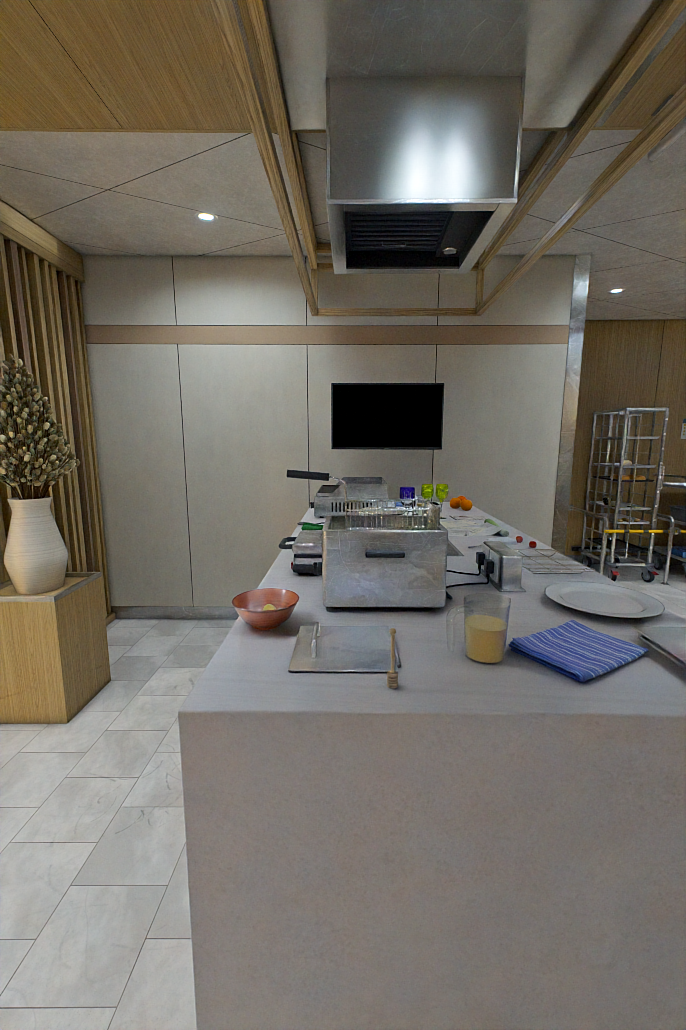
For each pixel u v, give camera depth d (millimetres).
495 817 771
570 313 3094
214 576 3428
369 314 2918
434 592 1159
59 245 2825
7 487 2412
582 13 1220
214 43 1307
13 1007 1119
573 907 799
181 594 3454
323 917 807
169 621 3449
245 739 751
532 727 743
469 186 1471
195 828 779
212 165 2058
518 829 774
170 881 1424
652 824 770
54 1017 1099
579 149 1948
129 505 3342
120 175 2142
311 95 1496
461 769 756
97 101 1531
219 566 3415
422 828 776
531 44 1310
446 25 1250
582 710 748
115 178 2166
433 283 3070
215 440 3258
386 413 3020
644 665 899
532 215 2506
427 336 3127
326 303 3097
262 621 1028
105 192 2288
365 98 1432
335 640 991
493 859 785
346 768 758
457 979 826
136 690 2499
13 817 1667
